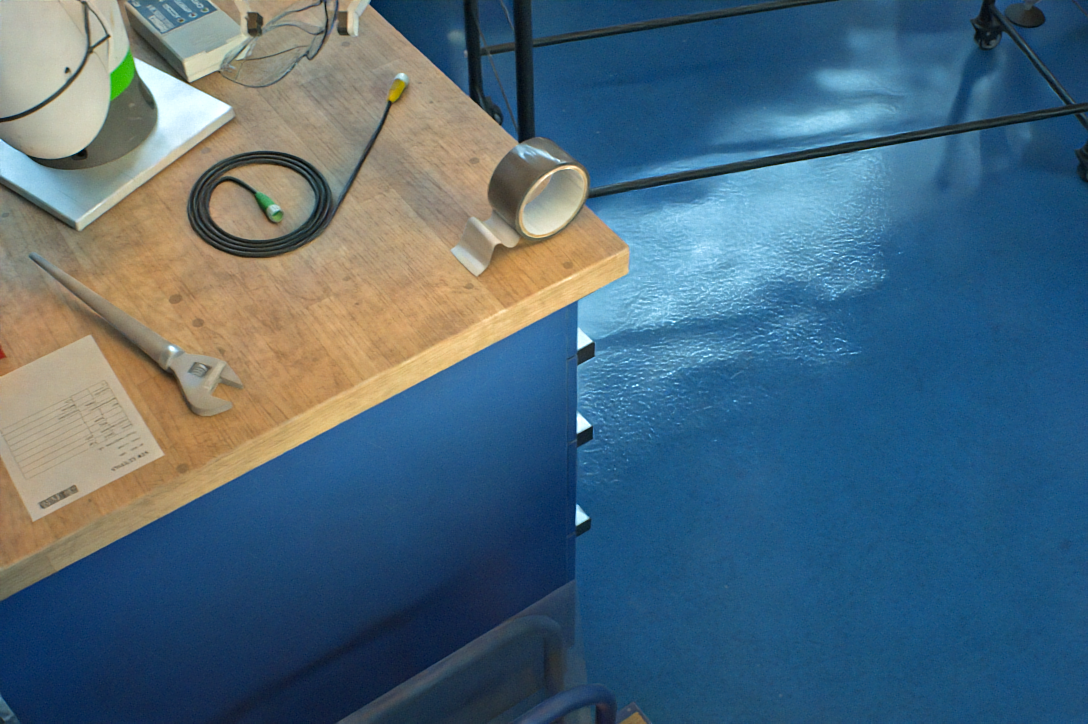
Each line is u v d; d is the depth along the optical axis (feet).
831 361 7.839
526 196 4.146
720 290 8.247
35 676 4.110
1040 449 7.366
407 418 4.388
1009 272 8.287
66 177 4.563
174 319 4.165
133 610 4.188
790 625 6.686
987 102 9.420
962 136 9.174
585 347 4.821
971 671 6.478
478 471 4.857
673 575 6.903
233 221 4.457
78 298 4.239
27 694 4.145
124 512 3.712
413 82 4.933
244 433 3.856
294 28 5.189
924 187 8.831
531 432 4.897
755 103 9.462
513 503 5.157
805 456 7.385
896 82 9.592
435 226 4.411
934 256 8.397
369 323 4.130
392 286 4.233
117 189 4.511
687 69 9.745
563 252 4.313
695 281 8.304
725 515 7.141
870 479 7.268
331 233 4.403
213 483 3.861
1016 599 6.737
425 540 4.952
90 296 4.098
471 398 4.530
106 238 4.422
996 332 7.955
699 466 7.362
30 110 3.724
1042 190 8.787
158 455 3.809
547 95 9.581
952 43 9.898
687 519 7.132
